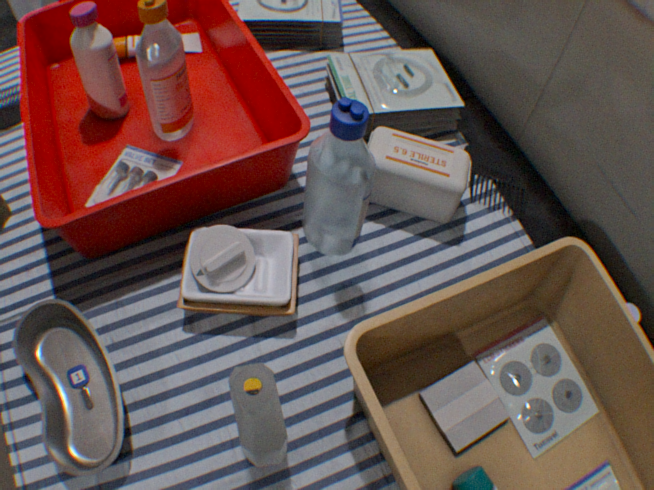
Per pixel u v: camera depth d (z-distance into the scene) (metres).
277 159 0.566
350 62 0.701
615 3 0.457
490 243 0.623
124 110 0.671
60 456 0.429
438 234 0.623
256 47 0.617
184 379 0.507
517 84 0.673
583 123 0.583
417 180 0.570
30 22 0.655
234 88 0.721
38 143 0.542
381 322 0.439
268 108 0.631
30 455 0.444
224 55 0.728
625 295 0.604
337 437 0.490
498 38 0.670
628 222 0.564
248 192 0.602
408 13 0.856
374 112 0.648
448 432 0.487
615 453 0.488
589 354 0.521
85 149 0.647
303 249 0.597
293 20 0.756
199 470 0.461
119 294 0.549
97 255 0.560
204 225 0.603
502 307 0.558
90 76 0.600
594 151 0.582
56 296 0.539
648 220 0.531
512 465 0.480
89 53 0.565
